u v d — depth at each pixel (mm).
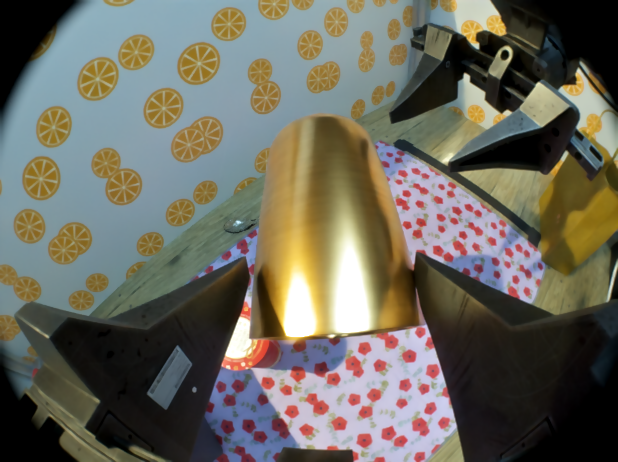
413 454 228
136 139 297
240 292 93
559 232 300
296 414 281
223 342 79
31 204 203
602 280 283
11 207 172
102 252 351
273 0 277
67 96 176
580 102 274
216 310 76
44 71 126
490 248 379
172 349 55
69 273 310
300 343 337
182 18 220
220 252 436
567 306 286
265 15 292
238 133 425
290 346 336
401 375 295
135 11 168
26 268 228
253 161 492
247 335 242
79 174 253
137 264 428
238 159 463
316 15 342
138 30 191
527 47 81
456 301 62
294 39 358
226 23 267
